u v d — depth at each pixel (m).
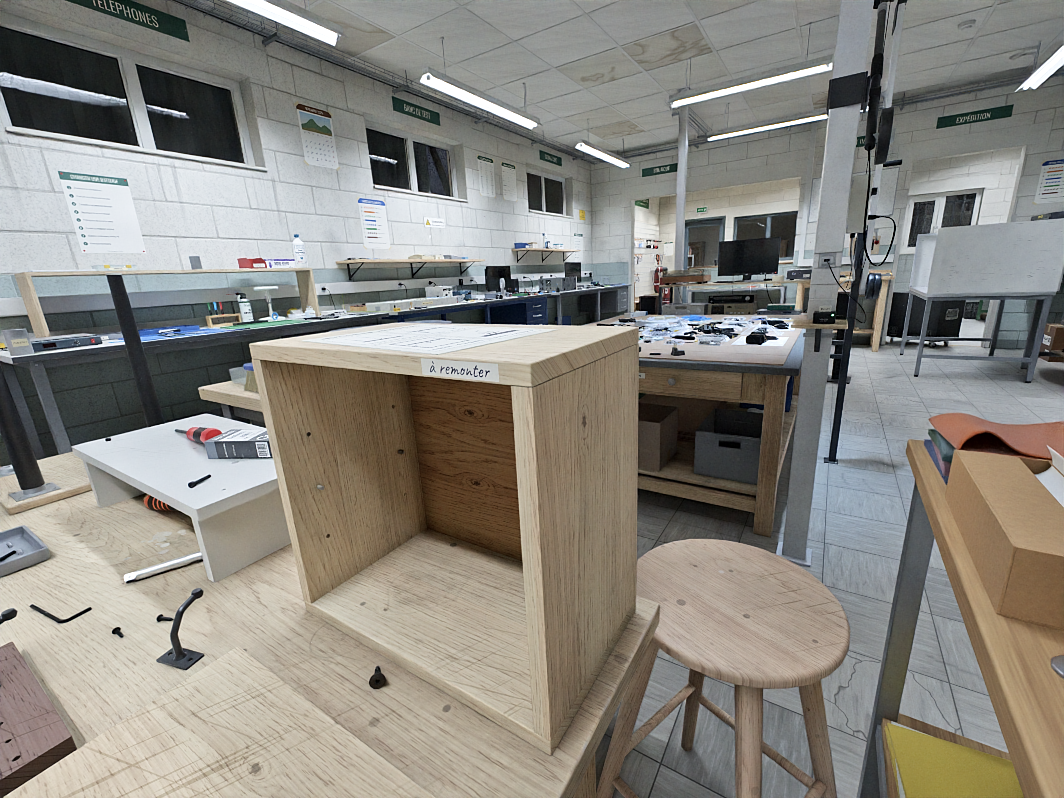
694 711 1.022
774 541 1.913
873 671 1.290
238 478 0.648
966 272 4.001
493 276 5.327
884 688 0.775
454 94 3.741
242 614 0.546
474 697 0.404
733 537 1.956
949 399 3.651
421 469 0.656
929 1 3.357
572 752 0.369
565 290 5.925
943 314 5.522
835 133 1.399
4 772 0.359
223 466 0.696
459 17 3.238
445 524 0.658
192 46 2.904
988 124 5.047
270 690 0.422
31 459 0.866
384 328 0.543
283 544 0.683
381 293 4.301
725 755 1.089
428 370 0.331
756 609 0.690
